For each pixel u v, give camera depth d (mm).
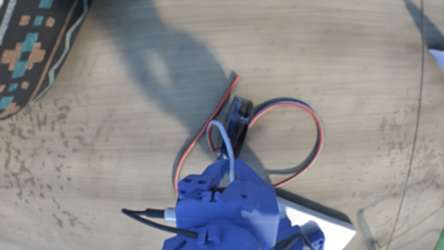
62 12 250
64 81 348
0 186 416
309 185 375
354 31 311
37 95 306
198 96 346
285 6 308
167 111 354
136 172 383
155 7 316
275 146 360
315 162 365
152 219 406
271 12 311
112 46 332
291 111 346
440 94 325
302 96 339
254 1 309
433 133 343
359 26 309
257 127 354
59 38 272
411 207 382
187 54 331
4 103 253
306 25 313
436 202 379
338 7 304
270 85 337
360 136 351
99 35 328
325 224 374
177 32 324
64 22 263
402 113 338
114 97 352
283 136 356
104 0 314
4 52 211
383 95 332
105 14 320
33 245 456
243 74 335
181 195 187
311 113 340
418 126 341
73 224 424
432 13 292
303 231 378
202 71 337
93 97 353
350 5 302
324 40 317
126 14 319
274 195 196
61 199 409
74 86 350
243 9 312
